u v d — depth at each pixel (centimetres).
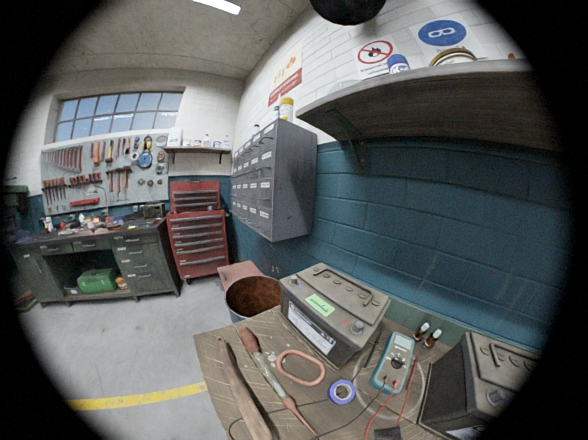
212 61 80.6
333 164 49.0
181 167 134.4
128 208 92.3
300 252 70.9
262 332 30.6
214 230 139.8
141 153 88.3
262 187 51.2
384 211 35.5
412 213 28.1
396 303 29.5
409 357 12.8
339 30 20.6
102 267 60.8
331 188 51.6
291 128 43.5
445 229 19.6
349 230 46.7
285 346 26.3
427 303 21.4
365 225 41.6
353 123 28.3
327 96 20.7
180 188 115.2
